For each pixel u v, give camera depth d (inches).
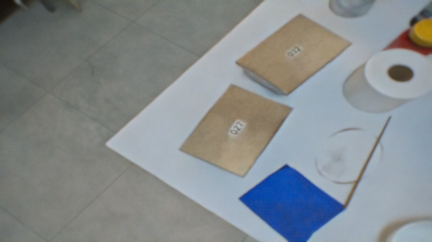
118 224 48.10
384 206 20.30
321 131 21.95
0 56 57.88
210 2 59.44
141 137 22.38
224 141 19.81
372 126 21.90
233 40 24.40
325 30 21.87
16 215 49.16
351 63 23.40
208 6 59.19
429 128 21.69
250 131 19.93
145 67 55.92
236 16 58.27
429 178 20.70
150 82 55.00
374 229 19.92
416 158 21.12
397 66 19.42
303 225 19.60
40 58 57.39
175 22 58.45
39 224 48.60
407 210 20.17
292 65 21.18
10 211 49.38
